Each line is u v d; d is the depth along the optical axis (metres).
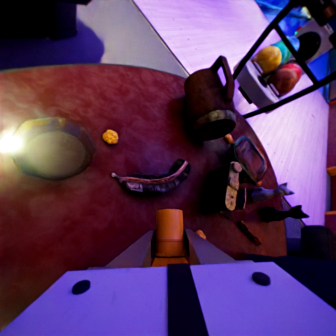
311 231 0.986
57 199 0.261
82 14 1.135
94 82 0.372
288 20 6.625
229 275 0.064
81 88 0.350
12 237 0.222
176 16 1.826
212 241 0.384
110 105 0.372
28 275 0.218
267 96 1.222
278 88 1.288
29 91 0.297
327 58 9.763
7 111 0.269
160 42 1.499
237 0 3.490
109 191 0.306
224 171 0.392
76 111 0.327
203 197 0.408
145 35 1.420
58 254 0.239
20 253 0.221
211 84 0.408
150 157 0.378
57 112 0.308
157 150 0.395
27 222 0.235
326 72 7.404
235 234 0.429
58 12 0.858
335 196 2.235
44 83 0.315
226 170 0.388
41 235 0.237
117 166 0.331
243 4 3.642
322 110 3.996
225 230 0.416
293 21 7.394
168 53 1.503
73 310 0.050
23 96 0.289
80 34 1.066
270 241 0.490
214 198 0.369
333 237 0.928
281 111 2.497
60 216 0.256
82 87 0.353
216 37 2.207
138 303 0.052
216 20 2.431
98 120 0.345
